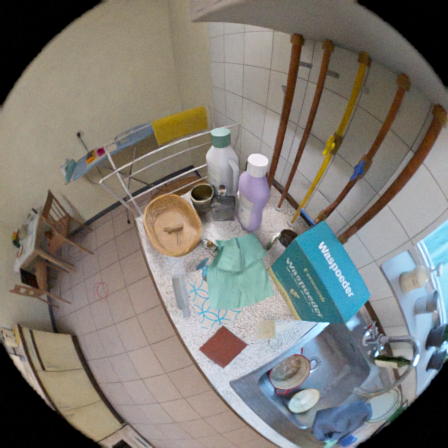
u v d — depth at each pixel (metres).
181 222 0.571
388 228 0.270
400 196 0.212
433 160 0.095
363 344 0.321
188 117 0.661
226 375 0.328
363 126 0.225
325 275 0.239
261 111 0.496
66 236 1.049
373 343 0.277
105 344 0.945
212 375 0.327
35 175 0.682
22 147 0.374
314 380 0.389
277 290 0.460
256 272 0.483
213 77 0.593
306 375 0.360
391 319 0.281
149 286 1.293
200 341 0.385
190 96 0.955
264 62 0.327
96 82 0.594
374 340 0.278
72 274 1.271
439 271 0.118
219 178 0.493
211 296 0.441
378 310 0.344
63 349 0.559
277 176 0.627
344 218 0.409
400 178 0.161
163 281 0.474
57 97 0.410
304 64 0.217
